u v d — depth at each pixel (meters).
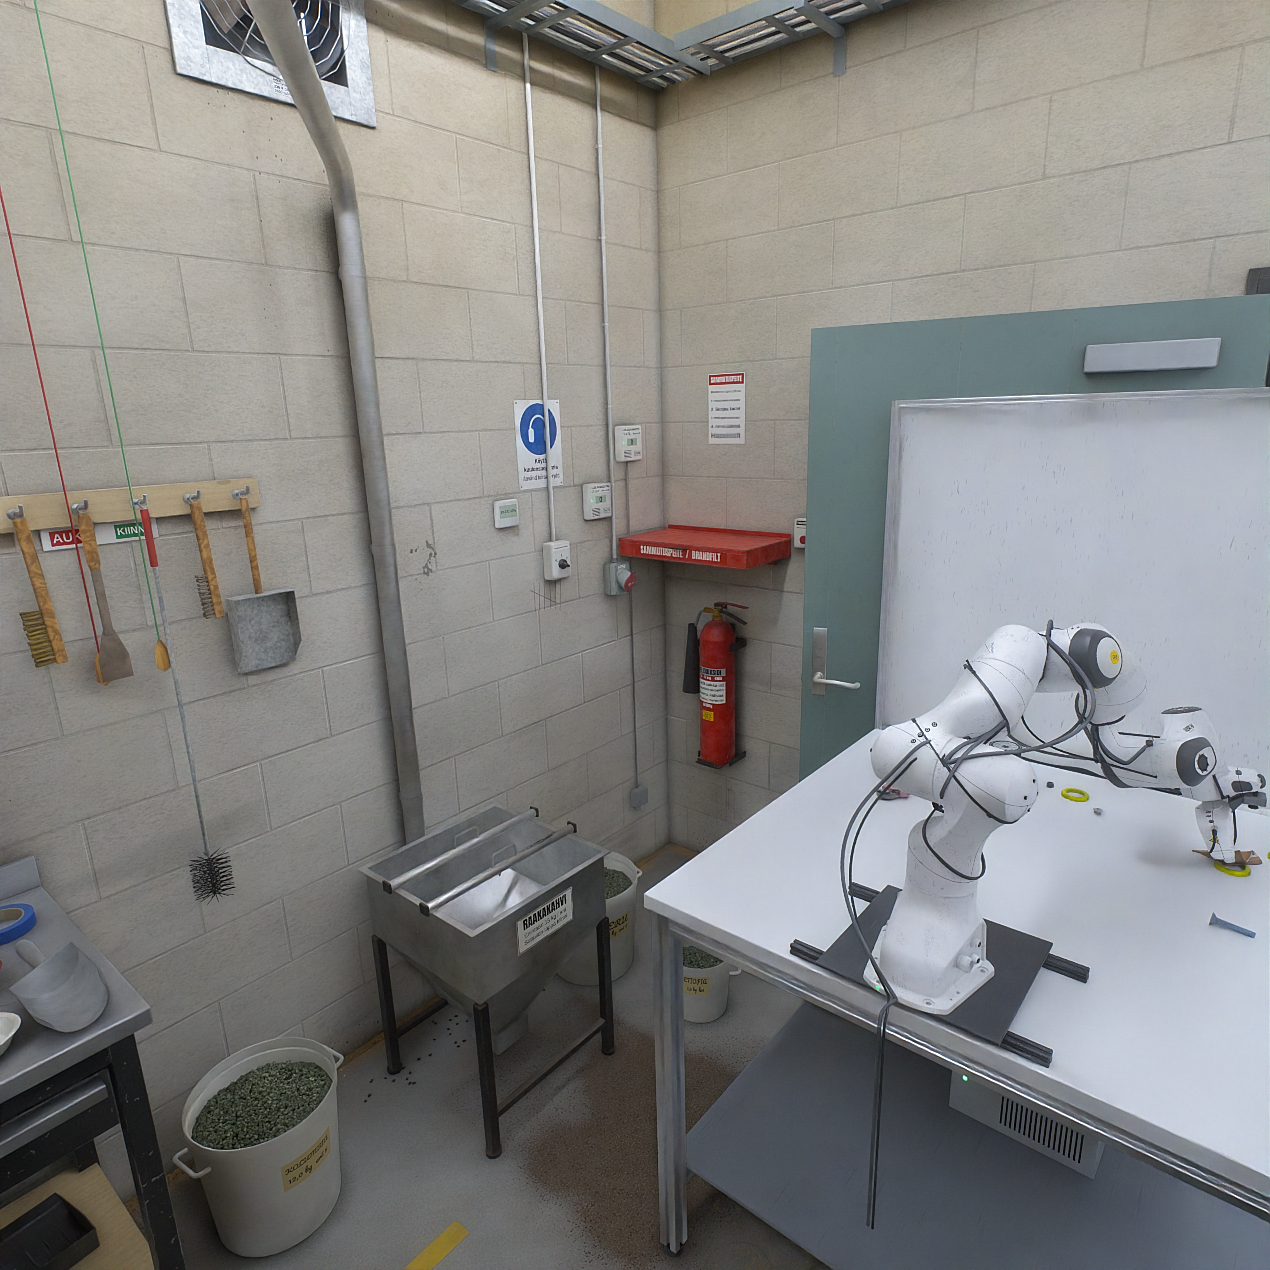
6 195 1.558
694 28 2.455
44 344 1.635
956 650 2.237
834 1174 1.771
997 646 1.353
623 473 3.014
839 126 2.470
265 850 2.155
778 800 1.987
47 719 1.734
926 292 2.412
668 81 2.767
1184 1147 1.058
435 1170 2.074
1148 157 2.012
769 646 3.044
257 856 2.141
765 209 2.679
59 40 1.585
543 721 2.886
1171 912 1.513
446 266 2.311
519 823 2.426
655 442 3.128
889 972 1.296
